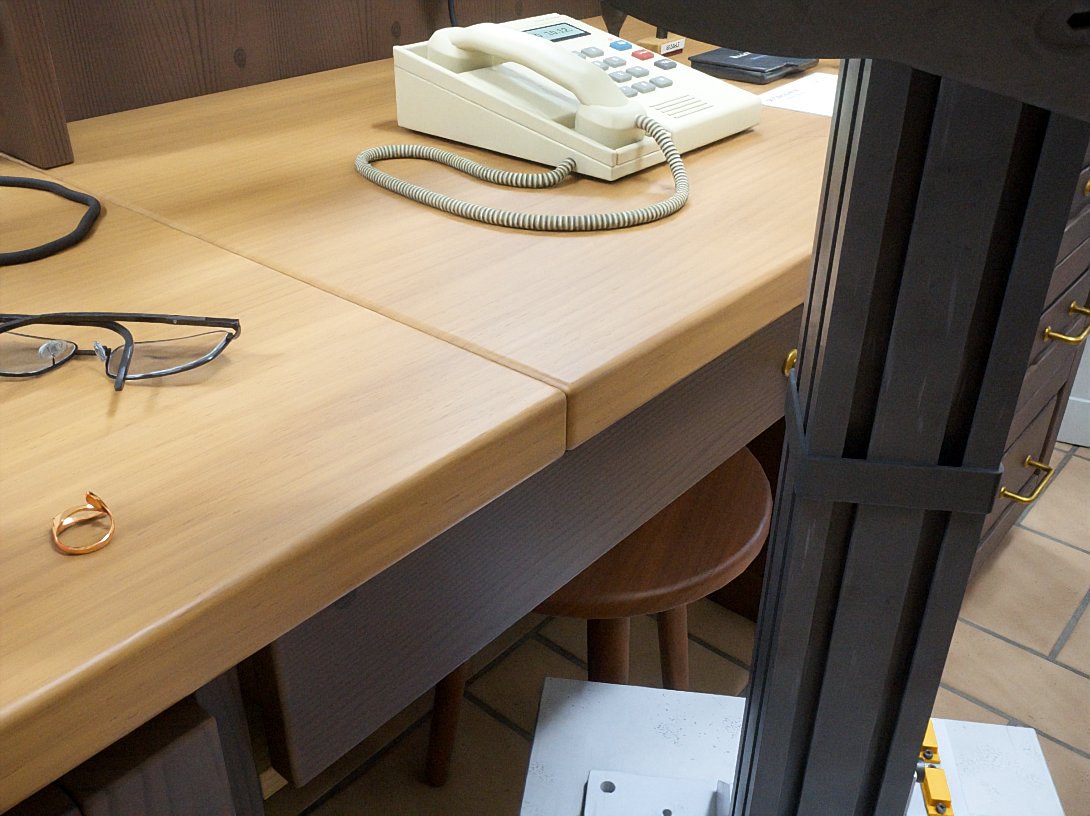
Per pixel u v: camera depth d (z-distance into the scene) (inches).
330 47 39.00
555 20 34.40
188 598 12.74
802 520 13.72
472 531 17.30
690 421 22.21
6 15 25.88
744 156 29.54
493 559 18.08
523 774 47.32
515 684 52.22
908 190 11.72
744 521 33.58
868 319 12.56
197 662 12.95
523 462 17.08
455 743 48.87
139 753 13.55
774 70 37.60
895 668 15.21
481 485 16.38
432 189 26.72
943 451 13.31
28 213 24.88
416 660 17.30
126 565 13.28
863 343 12.72
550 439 17.48
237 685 15.33
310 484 14.92
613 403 18.69
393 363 18.23
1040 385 50.24
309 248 23.02
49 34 31.06
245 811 16.43
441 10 42.60
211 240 23.56
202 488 14.81
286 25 37.22
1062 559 61.41
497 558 18.17
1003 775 24.48
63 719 11.66
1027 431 52.16
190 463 15.38
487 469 16.36
